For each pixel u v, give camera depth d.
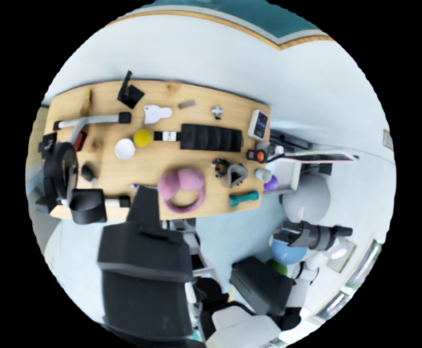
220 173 0.672
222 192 0.741
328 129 0.918
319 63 0.221
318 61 0.214
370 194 1.035
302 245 0.372
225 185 0.739
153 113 0.512
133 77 0.452
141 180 0.572
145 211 0.107
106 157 0.490
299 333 1.061
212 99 0.612
